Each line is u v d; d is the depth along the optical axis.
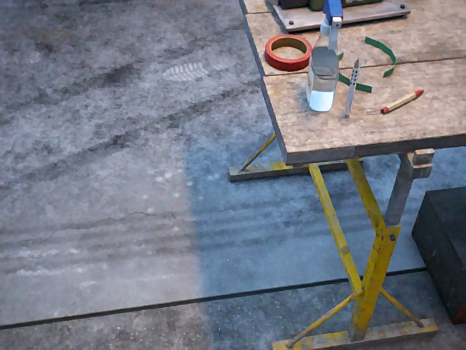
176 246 2.051
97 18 2.868
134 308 1.904
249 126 2.429
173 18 2.883
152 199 2.178
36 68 2.624
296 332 1.859
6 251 2.020
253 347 1.824
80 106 2.478
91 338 1.829
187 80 2.599
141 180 2.234
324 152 1.250
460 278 1.809
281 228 2.110
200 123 2.433
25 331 1.838
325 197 1.956
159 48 2.735
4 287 1.933
